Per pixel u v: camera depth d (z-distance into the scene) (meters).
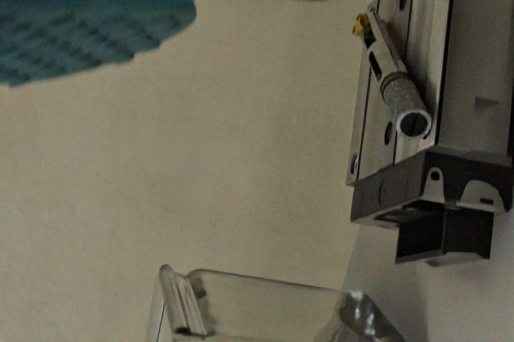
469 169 0.360
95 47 0.119
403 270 0.460
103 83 0.608
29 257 0.643
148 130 0.622
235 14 0.602
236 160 0.635
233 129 0.628
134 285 0.658
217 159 0.633
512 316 0.347
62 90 0.607
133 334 0.671
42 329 0.663
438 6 0.365
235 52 0.610
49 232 0.639
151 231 0.646
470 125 0.350
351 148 0.444
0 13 0.095
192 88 0.615
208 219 0.647
